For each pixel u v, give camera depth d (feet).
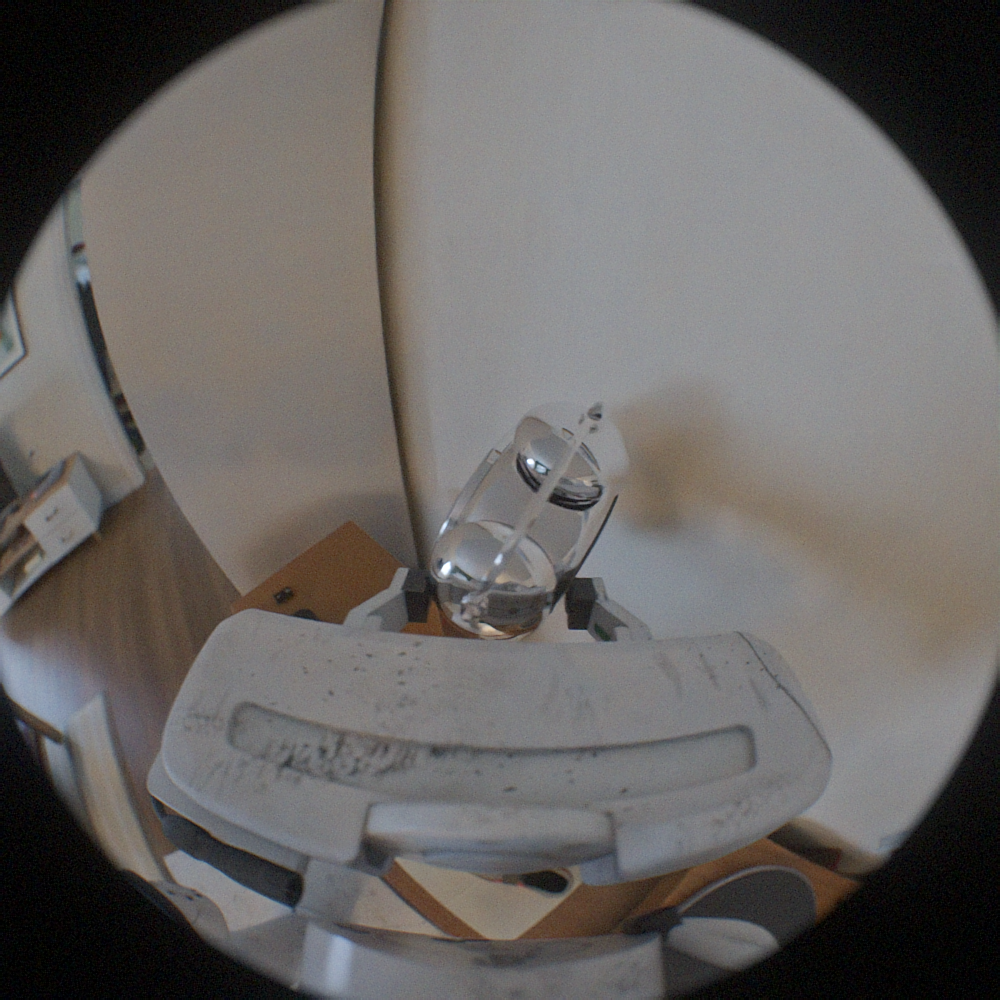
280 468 1.284
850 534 0.510
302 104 0.536
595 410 0.451
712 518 0.770
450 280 1.003
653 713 0.270
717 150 0.355
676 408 0.719
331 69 0.483
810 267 0.372
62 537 3.335
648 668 0.317
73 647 2.654
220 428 1.014
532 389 1.002
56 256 1.701
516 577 0.418
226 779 0.172
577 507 0.482
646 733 0.252
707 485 0.745
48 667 2.150
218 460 1.060
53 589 3.186
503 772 0.232
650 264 0.592
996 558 0.196
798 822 0.833
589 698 0.290
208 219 0.610
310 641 0.327
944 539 0.320
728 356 0.578
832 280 0.353
